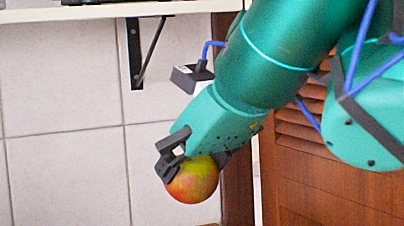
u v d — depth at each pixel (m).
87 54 1.244
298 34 0.721
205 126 0.839
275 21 0.724
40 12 0.998
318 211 1.219
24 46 1.201
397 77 0.616
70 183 1.264
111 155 1.286
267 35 0.737
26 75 1.209
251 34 0.752
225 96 0.830
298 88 0.797
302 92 1.222
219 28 1.324
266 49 0.745
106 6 1.032
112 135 1.281
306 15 0.705
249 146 1.381
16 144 1.219
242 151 1.377
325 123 0.645
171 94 1.313
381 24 0.699
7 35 1.188
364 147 0.647
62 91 1.236
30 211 1.244
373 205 1.081
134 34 1.266
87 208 1.283
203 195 0.933
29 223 1.246
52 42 1.218
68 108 1.244
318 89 1.193
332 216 1.183
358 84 0.610
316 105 1.199
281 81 0.770
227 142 0.887
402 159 0.640
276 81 0.769
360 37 0.614
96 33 1.245
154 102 1.303
